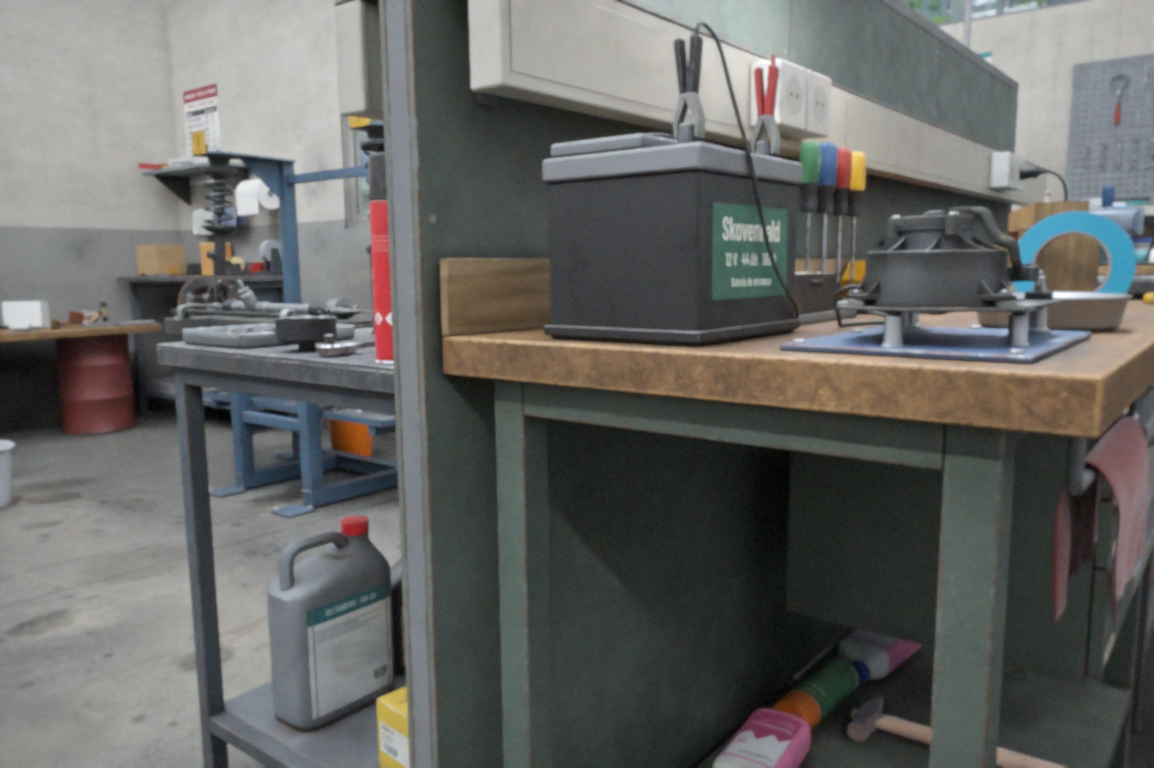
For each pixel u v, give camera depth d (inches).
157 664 81.26
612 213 30.90
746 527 59.00
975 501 24.29
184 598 97.55
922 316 45.04
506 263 37.47
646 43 38.74
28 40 198.76
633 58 38.06
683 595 53.01
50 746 67.41
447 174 35.30
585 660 45.49
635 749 50.05
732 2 52.09
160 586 101.34
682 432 30.09
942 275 25.85
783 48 57.79
